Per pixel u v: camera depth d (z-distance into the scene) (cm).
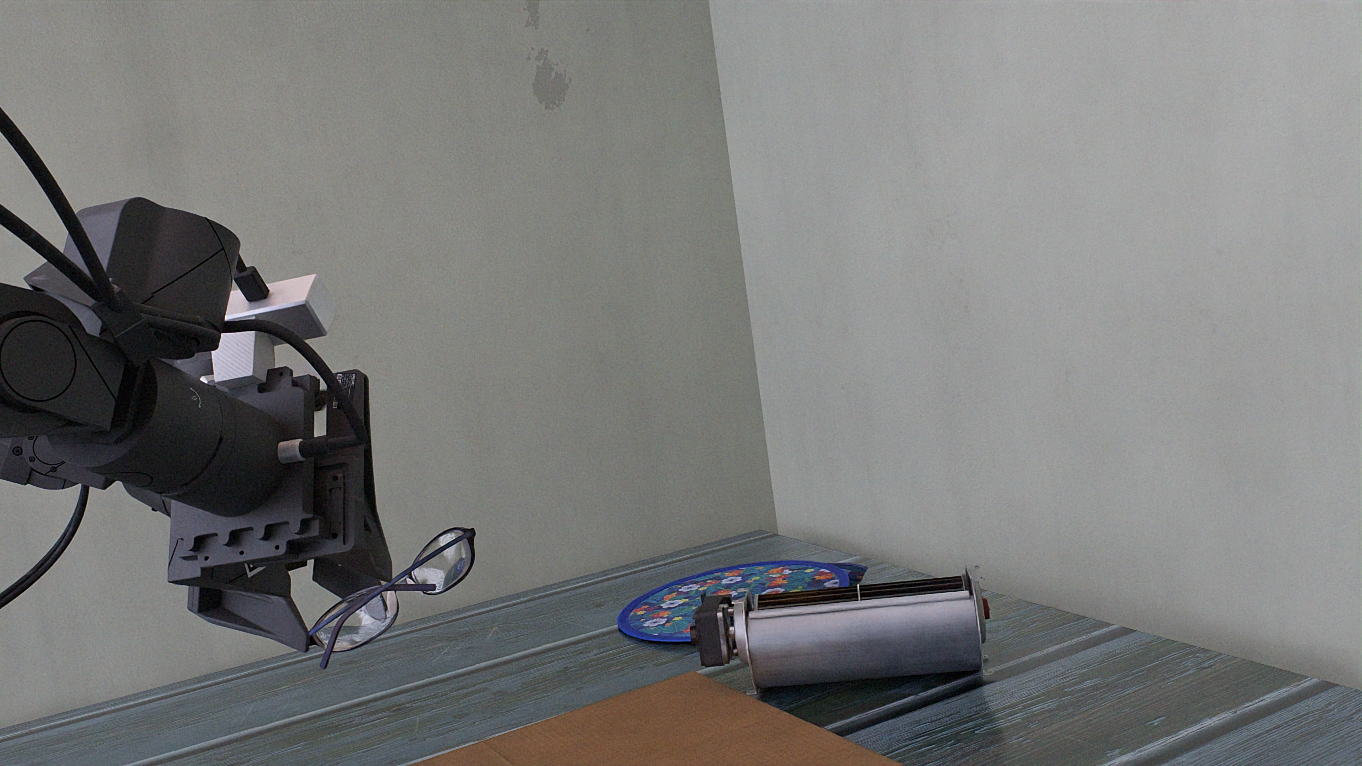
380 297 151.3
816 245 158.6
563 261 162.4
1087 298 120.4
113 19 136.8
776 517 178.8
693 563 155.9
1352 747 83.8
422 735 109.7
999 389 133.4
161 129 139.3
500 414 158.9
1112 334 118.4
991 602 124.6
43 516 134.9
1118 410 119.3
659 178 168.6
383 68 150.7
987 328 133.4
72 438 53.2
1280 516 105.6
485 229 157.3
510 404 159.5
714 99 172.2
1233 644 112.2
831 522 166.4
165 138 139.5
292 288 65.7
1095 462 123.0
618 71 165.3
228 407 59.2
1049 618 117.6
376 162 150.6
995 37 125.2
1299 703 91.7
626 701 109.9
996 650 111.1
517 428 160.0
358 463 64.4
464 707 115.3
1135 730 91.0
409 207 152.7
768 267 169.4
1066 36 117.2
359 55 149.3
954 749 91.9
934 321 140.9
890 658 102.6
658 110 168.2
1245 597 110.2
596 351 164.9
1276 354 103.4
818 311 160.7
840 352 158.0
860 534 160.9
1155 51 108.8
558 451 162.7
